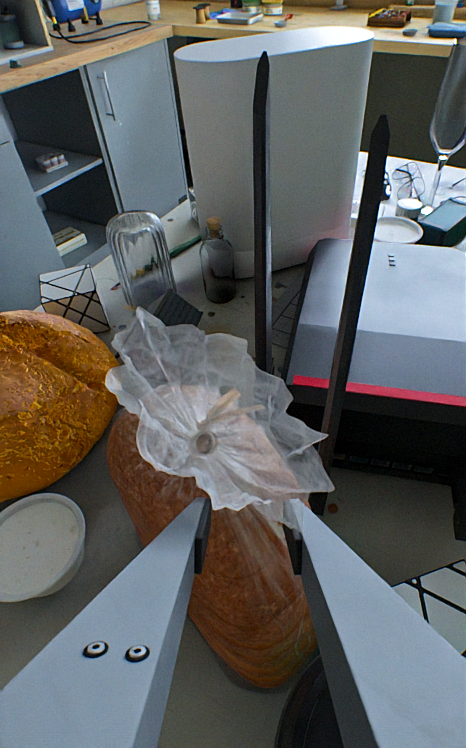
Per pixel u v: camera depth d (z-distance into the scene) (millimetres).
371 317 365
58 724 51
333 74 419
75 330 388
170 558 96
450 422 290
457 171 766
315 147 463
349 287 164
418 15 1792
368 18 1700
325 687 157
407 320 361
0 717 51
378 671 61
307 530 114
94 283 465
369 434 317
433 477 343
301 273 561
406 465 348
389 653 65
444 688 58
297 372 315
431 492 351
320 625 84
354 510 342
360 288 163
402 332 345
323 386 304
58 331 372
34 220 1647
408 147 2308
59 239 1979
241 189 464
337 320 360
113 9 2205
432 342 335
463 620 237
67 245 1973
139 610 75
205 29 1802
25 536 301
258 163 217
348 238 622
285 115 428
